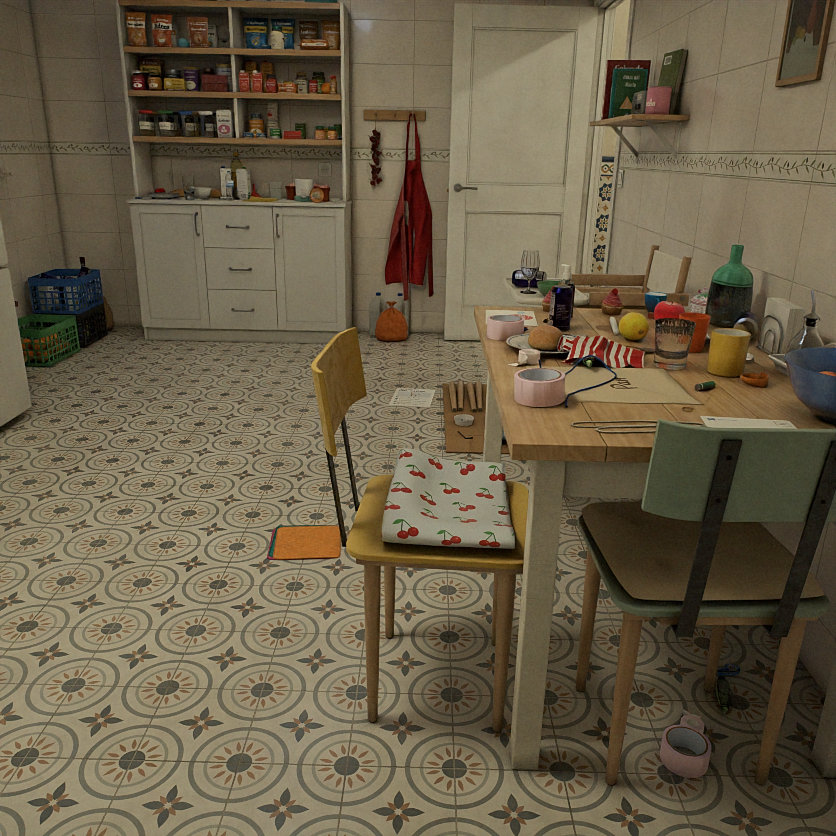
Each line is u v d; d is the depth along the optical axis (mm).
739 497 1198
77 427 3403
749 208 2282
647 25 3418
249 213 4657
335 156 4933
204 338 4964
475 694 1774
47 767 1542
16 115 4534
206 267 4774
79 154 4953
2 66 4374
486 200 4784
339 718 1691
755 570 1398
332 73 4764
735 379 1649
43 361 4301
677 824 1439
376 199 5021
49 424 3433
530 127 4652
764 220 2178
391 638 1972
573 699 1764
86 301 4749
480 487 1735
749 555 1460
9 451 3123
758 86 2238
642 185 3440
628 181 3685
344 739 1631
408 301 5250
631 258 3599
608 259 4047
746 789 1522
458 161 4701
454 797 1490
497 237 4875
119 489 2797
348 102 4745
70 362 4419
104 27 4695
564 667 1874
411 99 4809
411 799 1483
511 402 1467
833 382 1303
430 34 4681
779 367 1711
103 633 1969
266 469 2997
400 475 1683
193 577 2234
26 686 1771
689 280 2793
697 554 1244
